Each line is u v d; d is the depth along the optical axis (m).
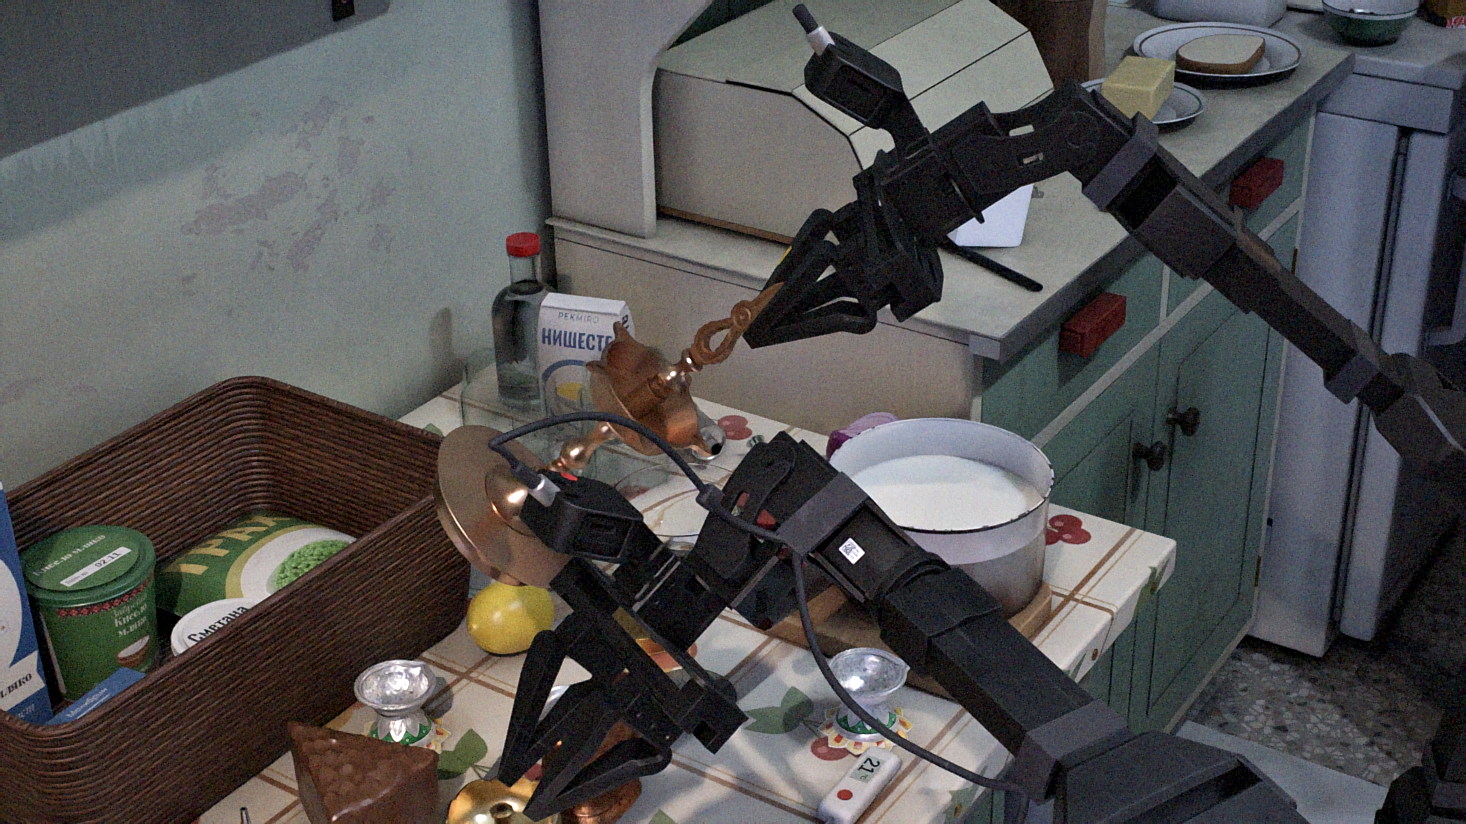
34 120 1.404
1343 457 2.530
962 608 0.950
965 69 1.892
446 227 1.805
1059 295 1.737
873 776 1.311
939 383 1.732
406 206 1.753
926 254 1.104
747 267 1.796
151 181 1.507
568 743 1.007
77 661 1.391
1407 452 1.111
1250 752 1.605
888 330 1.740
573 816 1.292
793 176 1.795
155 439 1.518
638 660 1.012
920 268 1.059
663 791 1.324
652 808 1.309
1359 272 2.419
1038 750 0.885
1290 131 2.270
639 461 1.714
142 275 1.522
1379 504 2.528
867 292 1.099
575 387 1.722
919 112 1.823
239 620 1.272
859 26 1.913
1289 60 2.223
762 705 1.405
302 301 1.674
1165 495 2.217
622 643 1.027
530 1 1.825
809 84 1.066
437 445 1.479
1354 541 2.571
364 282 1.732
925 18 1.932
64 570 1.391
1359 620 2.612
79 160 1.447
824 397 1.811
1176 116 2.103
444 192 1.791
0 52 1.368
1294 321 1.107
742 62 1.838
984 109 1.085
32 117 1.402
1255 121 2.099
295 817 1.308
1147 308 2.023
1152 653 2.320
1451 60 2.290
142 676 1.328
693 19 1.738
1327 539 2.590
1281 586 2.658
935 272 1.097
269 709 1.330
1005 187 1.080
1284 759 1.596
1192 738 1.623
